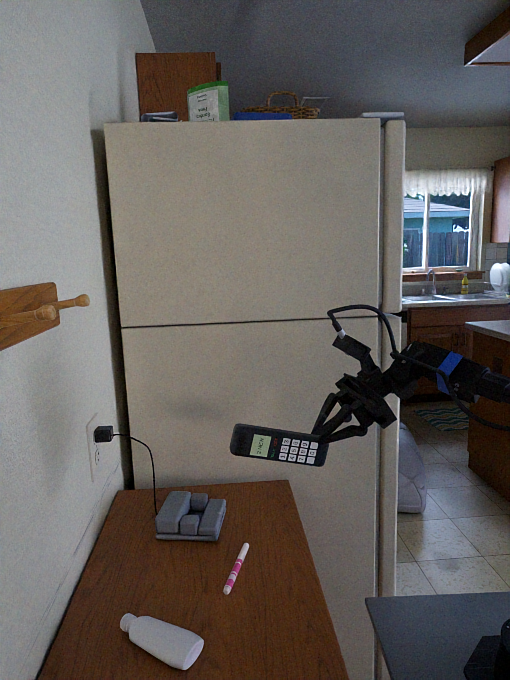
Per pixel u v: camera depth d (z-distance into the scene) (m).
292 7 2.084
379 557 1.337
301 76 2.910
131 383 1.192
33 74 0.753
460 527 2.316
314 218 1.151
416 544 2.196
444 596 0.902
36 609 0.669
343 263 1.175
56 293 0.764
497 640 0.787
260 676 0.642
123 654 0.685
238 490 1.148
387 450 1.273
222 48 2.474
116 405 1.213
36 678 0.658
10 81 0.665
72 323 0.889
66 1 0.947
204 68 1.804
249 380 1.212
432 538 2.237
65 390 0.833
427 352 0.740
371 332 1.212
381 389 0.746
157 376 1.193
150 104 1.814
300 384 1.223
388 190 1.152
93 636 0.720
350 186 1.143
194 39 2.359
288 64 2.717
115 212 1.117
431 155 4.321
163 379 1.196
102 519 1.032
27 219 0.702
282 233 1.152
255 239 1.150
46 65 0.814
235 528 0.989
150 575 0.853
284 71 2.820
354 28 2.303
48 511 0.730
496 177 4.344
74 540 0.843
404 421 3.755
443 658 0.767
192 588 0.816
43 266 0.757
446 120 4.051
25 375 0.669
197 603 0.780
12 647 0.592
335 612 1.351
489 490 2.655
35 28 0.771
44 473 0.721
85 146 1.037
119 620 0.750
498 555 2.097
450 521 2.369
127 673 0.654
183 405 1.212
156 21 2.165
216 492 1.142
